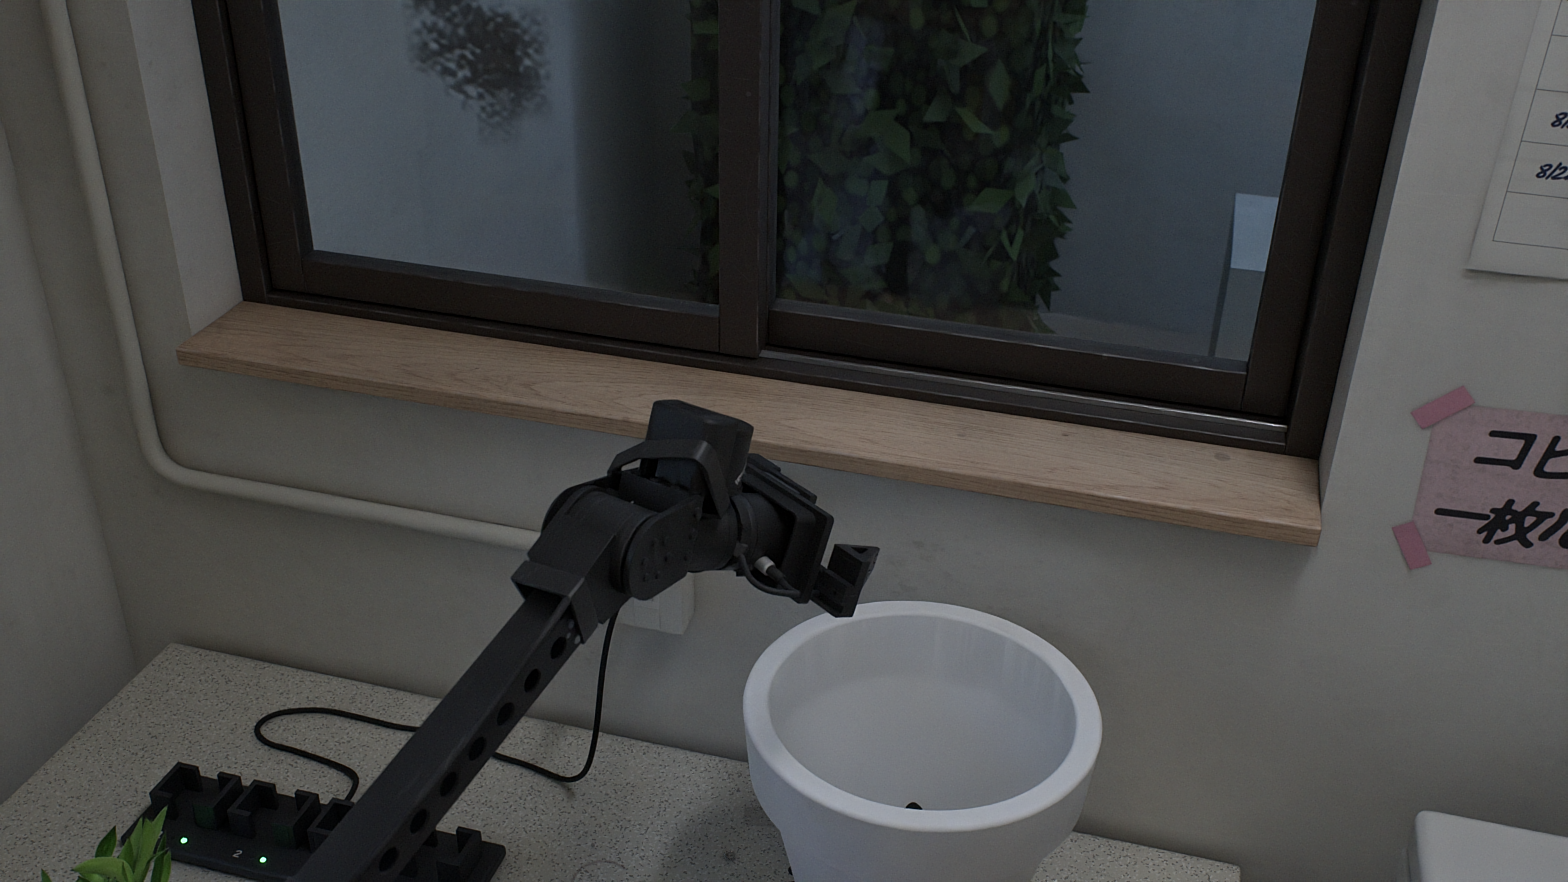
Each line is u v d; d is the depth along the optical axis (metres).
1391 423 1.234
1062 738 1.304
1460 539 1.264
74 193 1.495
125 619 1.775
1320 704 1.380
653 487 1.024
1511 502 1.236
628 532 0.968
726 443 1.032
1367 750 1.389
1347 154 1.232
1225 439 1.379
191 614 1.739
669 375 1.482
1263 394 1.395
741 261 1.440
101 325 1.568
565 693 1.635
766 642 1.524
